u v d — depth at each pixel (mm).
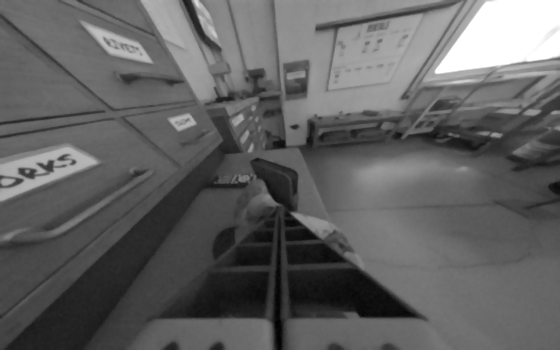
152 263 182
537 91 1545
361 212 894
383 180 1143
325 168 1417
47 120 104
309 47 1139
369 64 1325
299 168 352
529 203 803
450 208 841
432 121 1703
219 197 288
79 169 114
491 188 937
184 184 267
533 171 1027
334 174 1304
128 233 166
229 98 682
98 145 130
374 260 650
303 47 1139
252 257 56
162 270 173
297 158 404
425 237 713
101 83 138
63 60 114
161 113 204
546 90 1418
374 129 1787
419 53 1265
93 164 123
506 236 671
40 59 104
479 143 1278
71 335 116
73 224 90
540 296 492
